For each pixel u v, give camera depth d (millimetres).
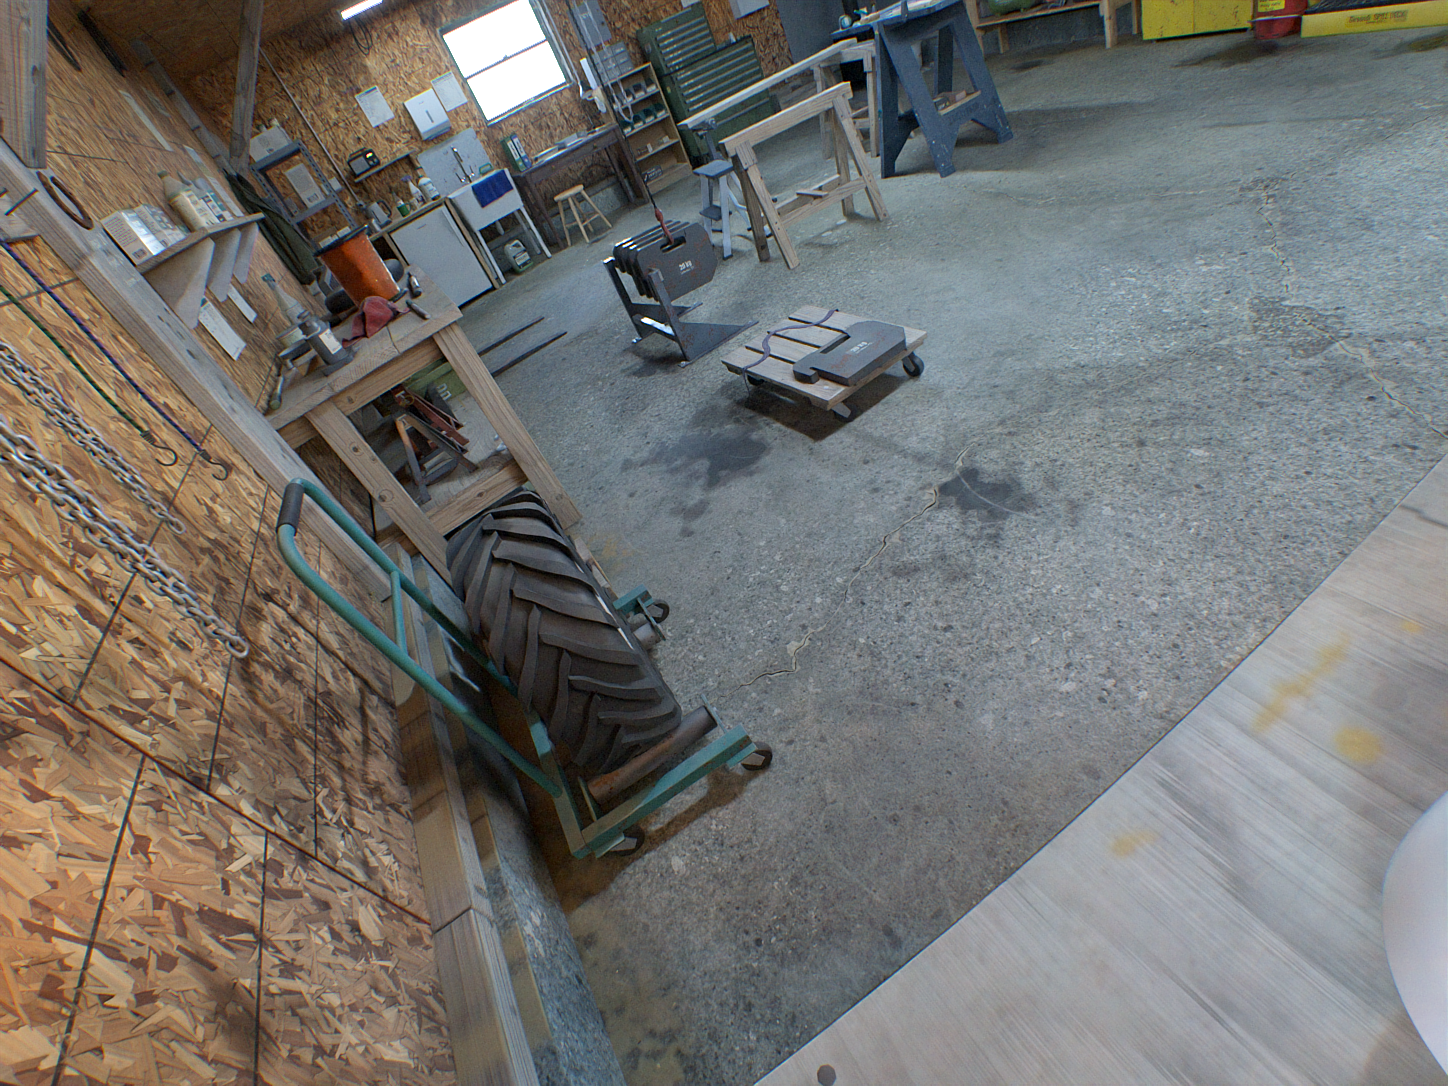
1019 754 1282
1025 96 4641
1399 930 158
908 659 1544
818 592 1806
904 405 2293
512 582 1192
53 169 1526
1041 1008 215
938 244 3191
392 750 1432
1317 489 1436
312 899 886
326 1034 748
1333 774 229
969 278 2811
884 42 3650
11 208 1175
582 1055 1036
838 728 1481
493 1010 972
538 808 1619
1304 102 2950
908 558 1773
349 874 1002
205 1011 623
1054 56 5275
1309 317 1855
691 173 6776
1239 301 2031
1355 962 189
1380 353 1649
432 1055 894
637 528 2346
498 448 2430
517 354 4252
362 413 3641
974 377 2262
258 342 2453
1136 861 236
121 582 918
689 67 6108
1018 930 235
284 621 1334
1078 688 1332
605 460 2801
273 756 1015
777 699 1600
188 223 2194
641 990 1214
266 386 2215
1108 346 2114
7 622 687
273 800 946
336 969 838
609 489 2614
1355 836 213
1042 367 2162
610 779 1468
